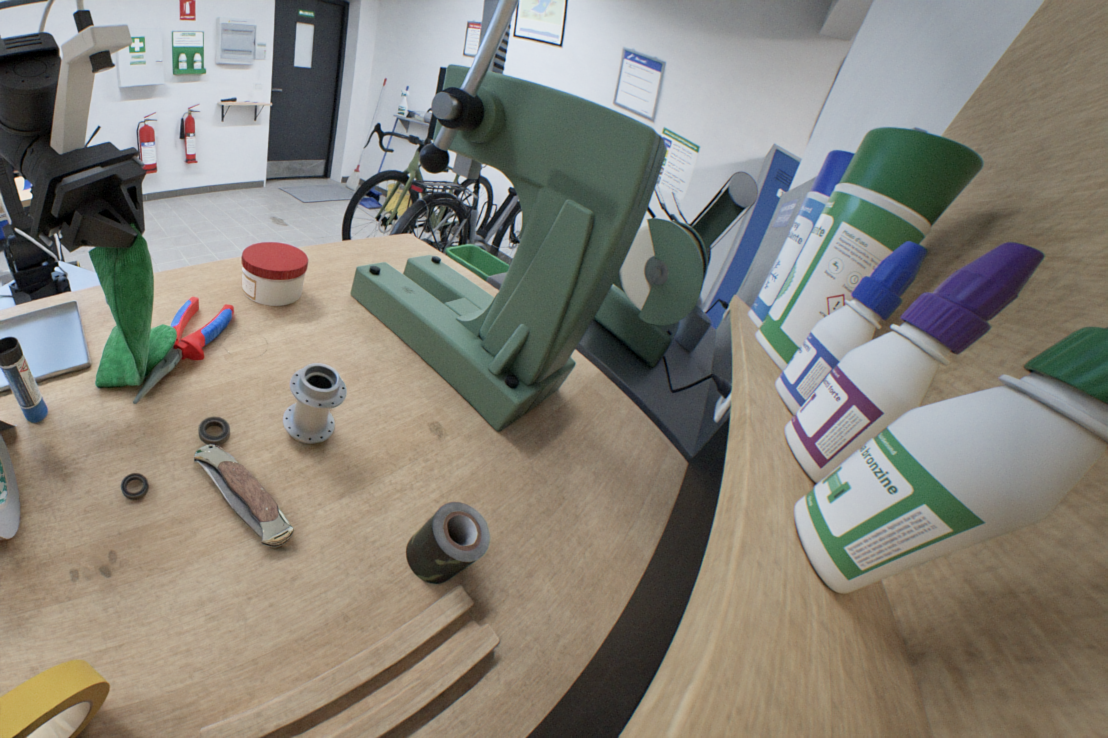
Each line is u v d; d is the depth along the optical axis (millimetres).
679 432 322
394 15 2723
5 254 640
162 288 549
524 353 326
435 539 224
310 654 213
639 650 115
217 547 273
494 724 153
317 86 3534
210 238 2817
